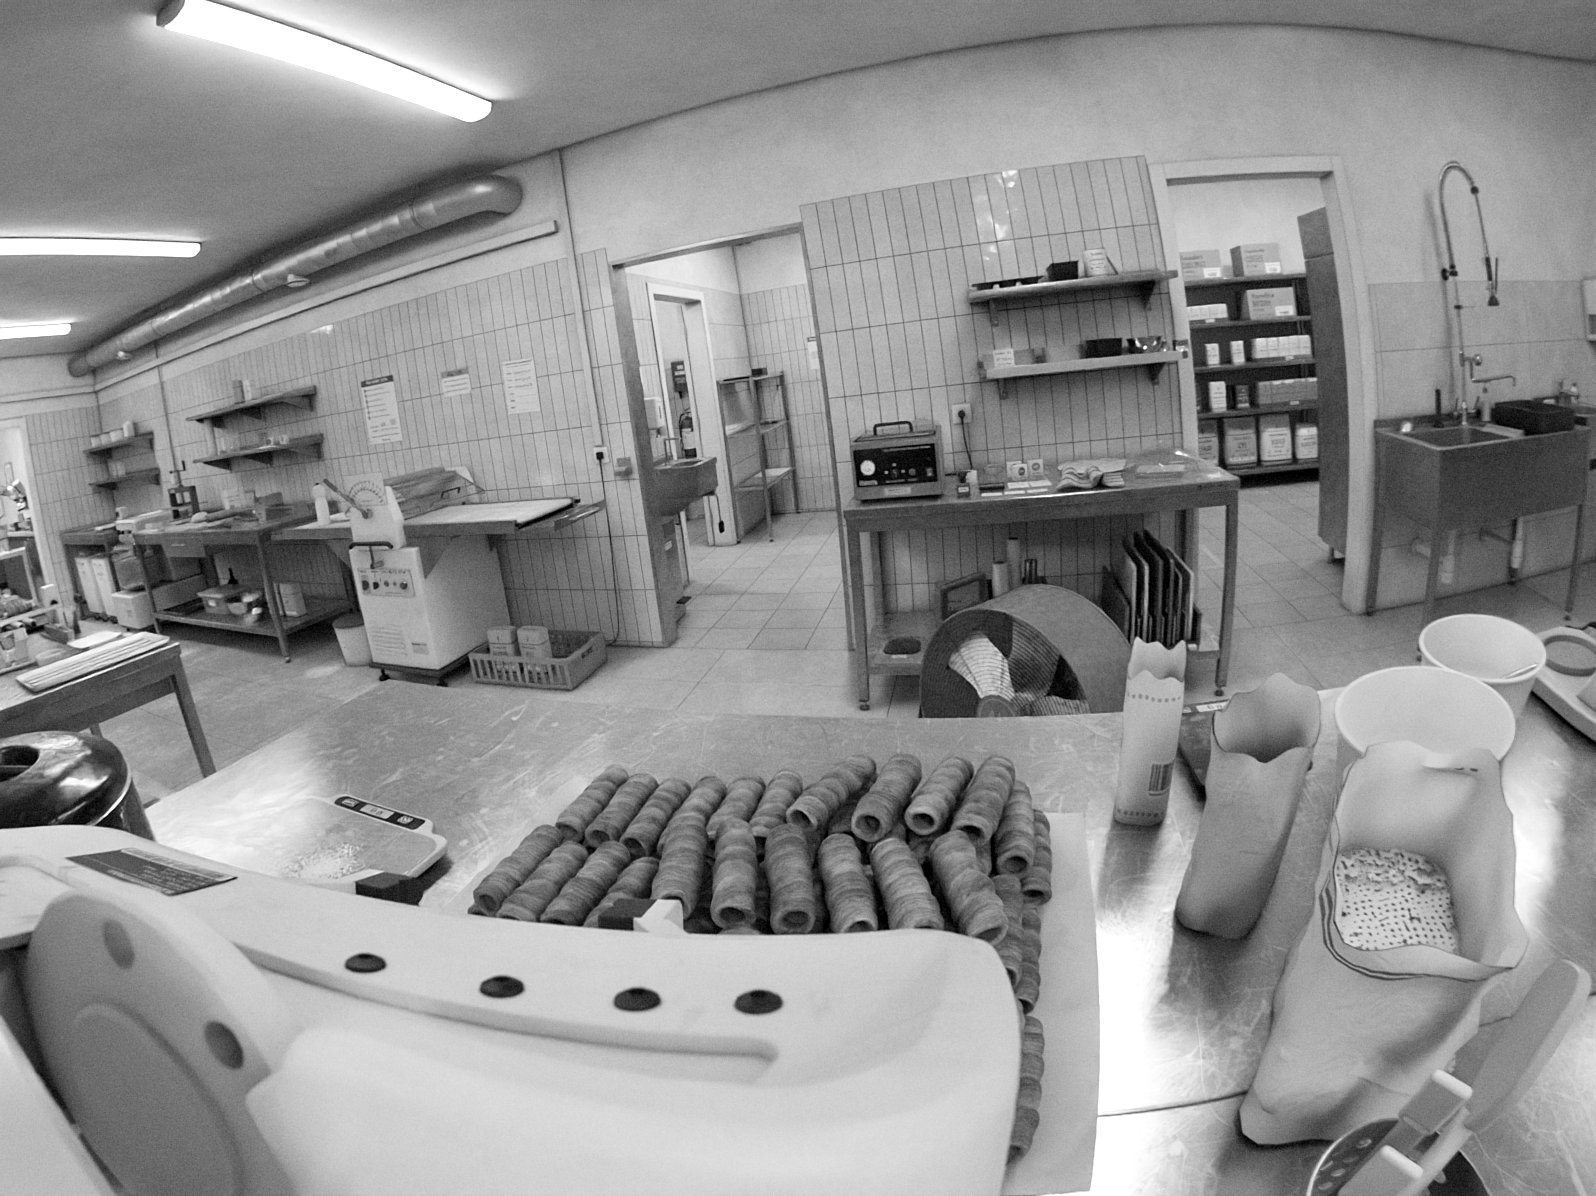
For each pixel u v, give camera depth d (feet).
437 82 8.338
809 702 9.481
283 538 13.511
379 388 14.552
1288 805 1.289
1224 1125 0.748
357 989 0.252
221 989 0.181
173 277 14.843
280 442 15.334
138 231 11.101
